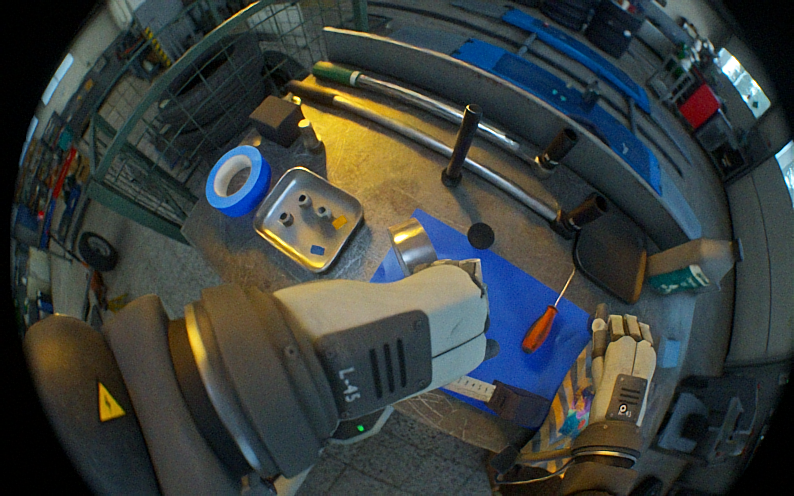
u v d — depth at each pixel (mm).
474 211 359
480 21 1891
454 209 359
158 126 1142
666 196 1324
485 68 1455
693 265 215
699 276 211
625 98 1747
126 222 1209
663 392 271
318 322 70
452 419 287
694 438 382
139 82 1881
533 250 348
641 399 115
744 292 994
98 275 1011
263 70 1075
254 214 348
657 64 2532
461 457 973
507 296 330
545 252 348
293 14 635
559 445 262
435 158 380
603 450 99
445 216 356
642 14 2105
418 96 380
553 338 316
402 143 385
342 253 338
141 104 206
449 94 401
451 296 93
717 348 1065
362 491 898
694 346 1095
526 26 1797
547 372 303
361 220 342
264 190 349
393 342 78
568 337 316
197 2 461
